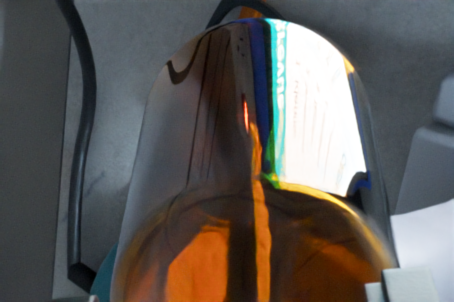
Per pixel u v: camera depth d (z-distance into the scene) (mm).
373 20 460
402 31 454
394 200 466
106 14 520
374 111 465
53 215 651
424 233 306
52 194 646
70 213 534
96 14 523
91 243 542
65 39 629
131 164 525
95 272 535
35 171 631
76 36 500
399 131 461
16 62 602
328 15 468
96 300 145
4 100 600
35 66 614
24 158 621
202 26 497
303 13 474
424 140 393
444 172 391
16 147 615
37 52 613
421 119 456
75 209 534
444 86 398
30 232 638
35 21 607
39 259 649
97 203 537
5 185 614
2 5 585
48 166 639
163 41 508
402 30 454
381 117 464
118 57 520
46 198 643
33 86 616
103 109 528
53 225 652
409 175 398
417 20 451
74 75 533
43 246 649
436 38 448
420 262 292
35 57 612
